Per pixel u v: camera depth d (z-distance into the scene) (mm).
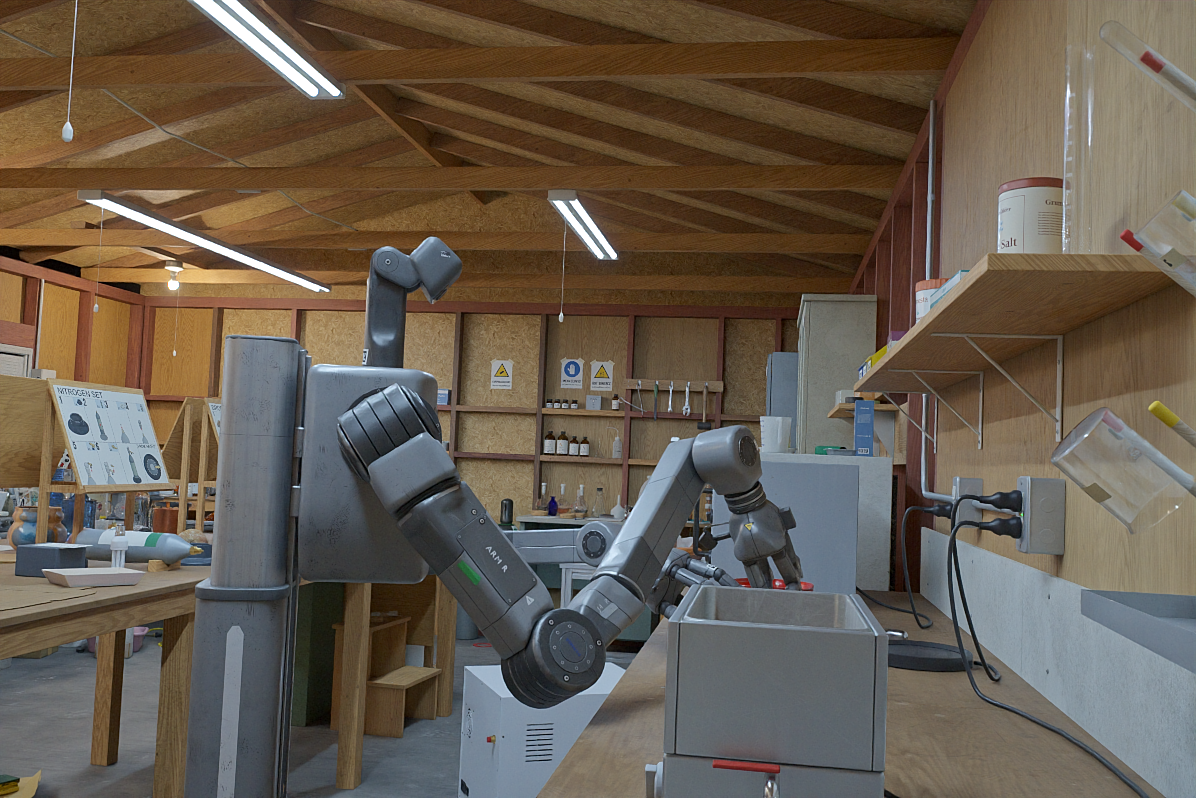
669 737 844
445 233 5608
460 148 6306
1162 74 989
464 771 3733
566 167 4263
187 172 4529
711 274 7315
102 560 3058
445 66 3078
